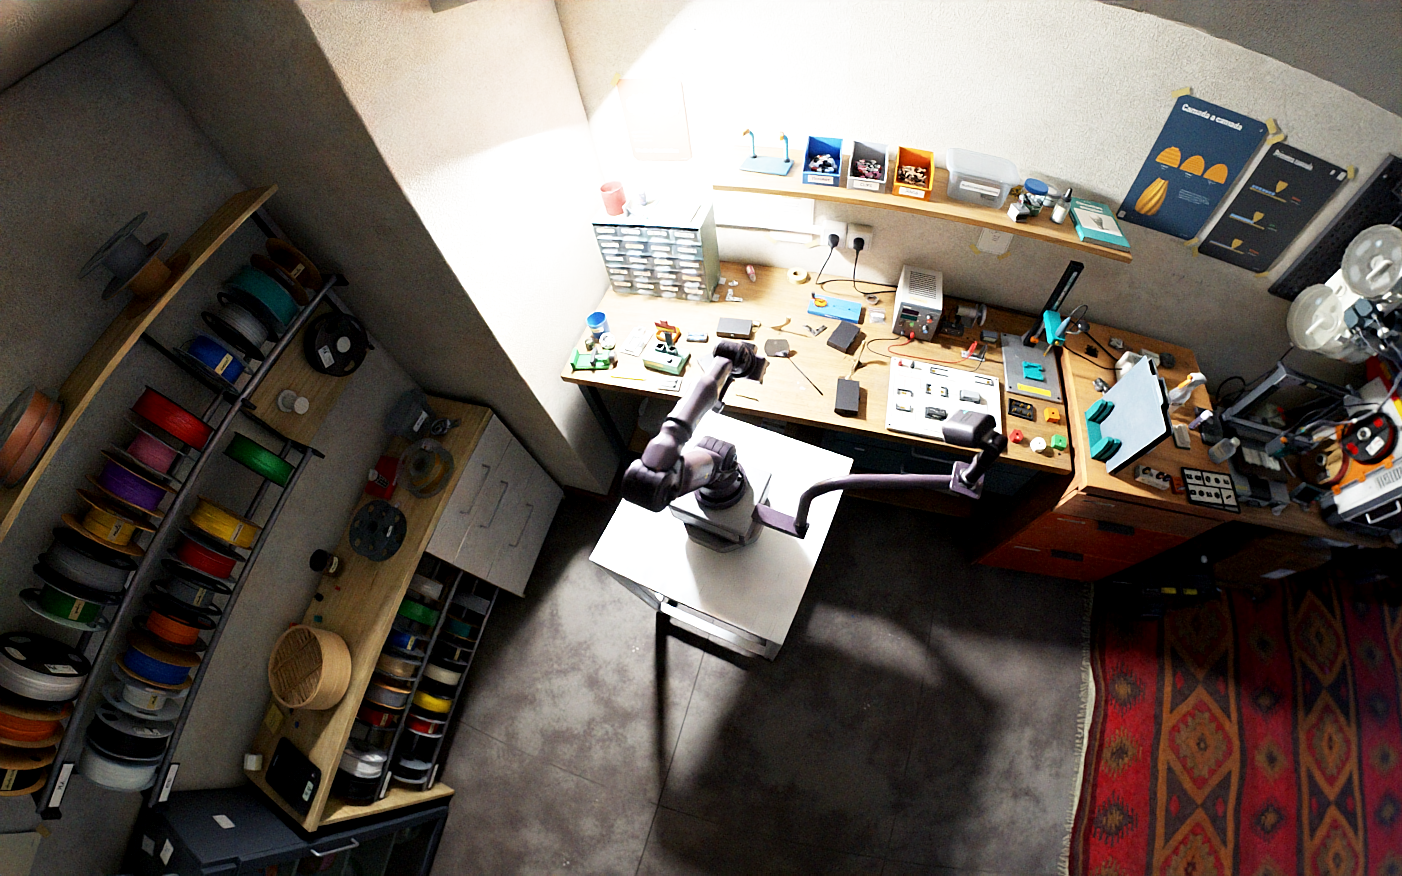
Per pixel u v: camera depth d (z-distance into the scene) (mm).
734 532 1065
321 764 1000
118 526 609
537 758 1700
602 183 1564
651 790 1615
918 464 1494
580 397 1776
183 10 445
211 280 850
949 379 1394
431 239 925
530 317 1363
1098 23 712
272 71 568
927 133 1127
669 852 1478
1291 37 336
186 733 827
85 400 506
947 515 2089
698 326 1614
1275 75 591
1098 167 1006
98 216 554
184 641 744
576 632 1981
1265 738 1264
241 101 630
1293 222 823
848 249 1526
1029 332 1399
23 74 325
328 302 1201
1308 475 1161
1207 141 798
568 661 1916
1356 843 871
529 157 1157
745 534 1060
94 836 523
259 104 636
